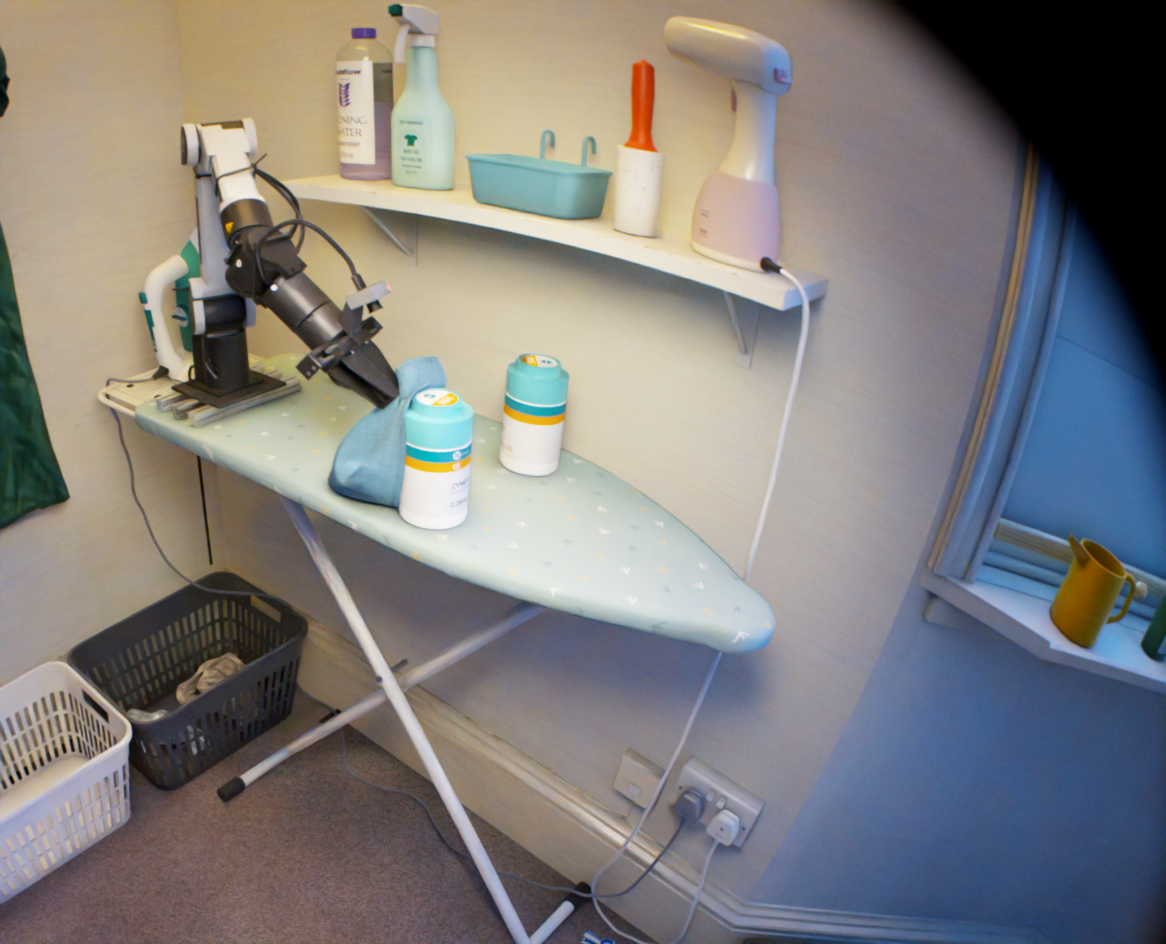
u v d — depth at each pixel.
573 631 1.293
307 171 1.177
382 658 1.356
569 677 1.349
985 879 1.061
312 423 1.157
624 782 1.326
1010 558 0.763
